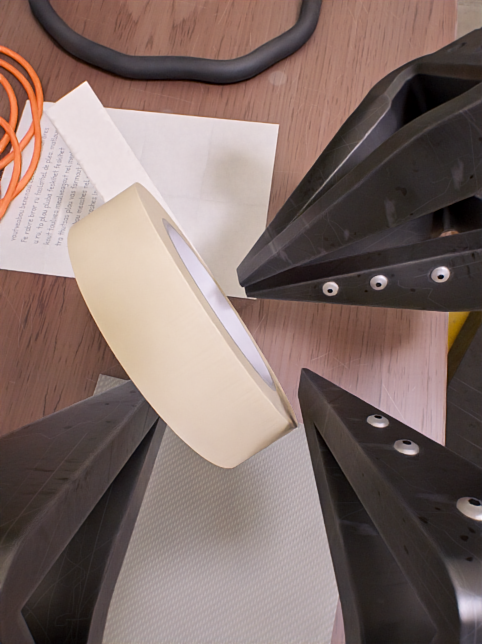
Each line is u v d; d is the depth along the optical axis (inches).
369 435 3.13
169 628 7.92
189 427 3.53
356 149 4.46
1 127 11.28
